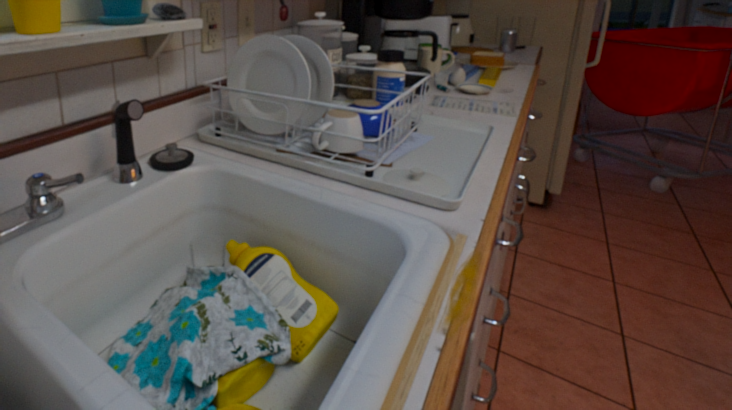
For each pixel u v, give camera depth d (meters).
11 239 0.538
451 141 0.837
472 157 0.758
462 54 1.901
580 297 1.639
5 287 0.450
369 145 0.816
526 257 1.884
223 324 0.540
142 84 0.822
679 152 2.963
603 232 2.054
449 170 0.708
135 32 0.673
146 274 0.674
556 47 2.084
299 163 0.728
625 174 2.657
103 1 0.684
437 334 0.384
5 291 0.444
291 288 0.595
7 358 0.417
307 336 0.548
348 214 0.593
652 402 1.227
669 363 1.349
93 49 0.731
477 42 2.299
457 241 0.520
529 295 1.656
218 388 0.482
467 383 0.668
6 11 0.639
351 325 0.609
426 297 0.422
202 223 0.760
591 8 1.970
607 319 1.530
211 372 0.483
